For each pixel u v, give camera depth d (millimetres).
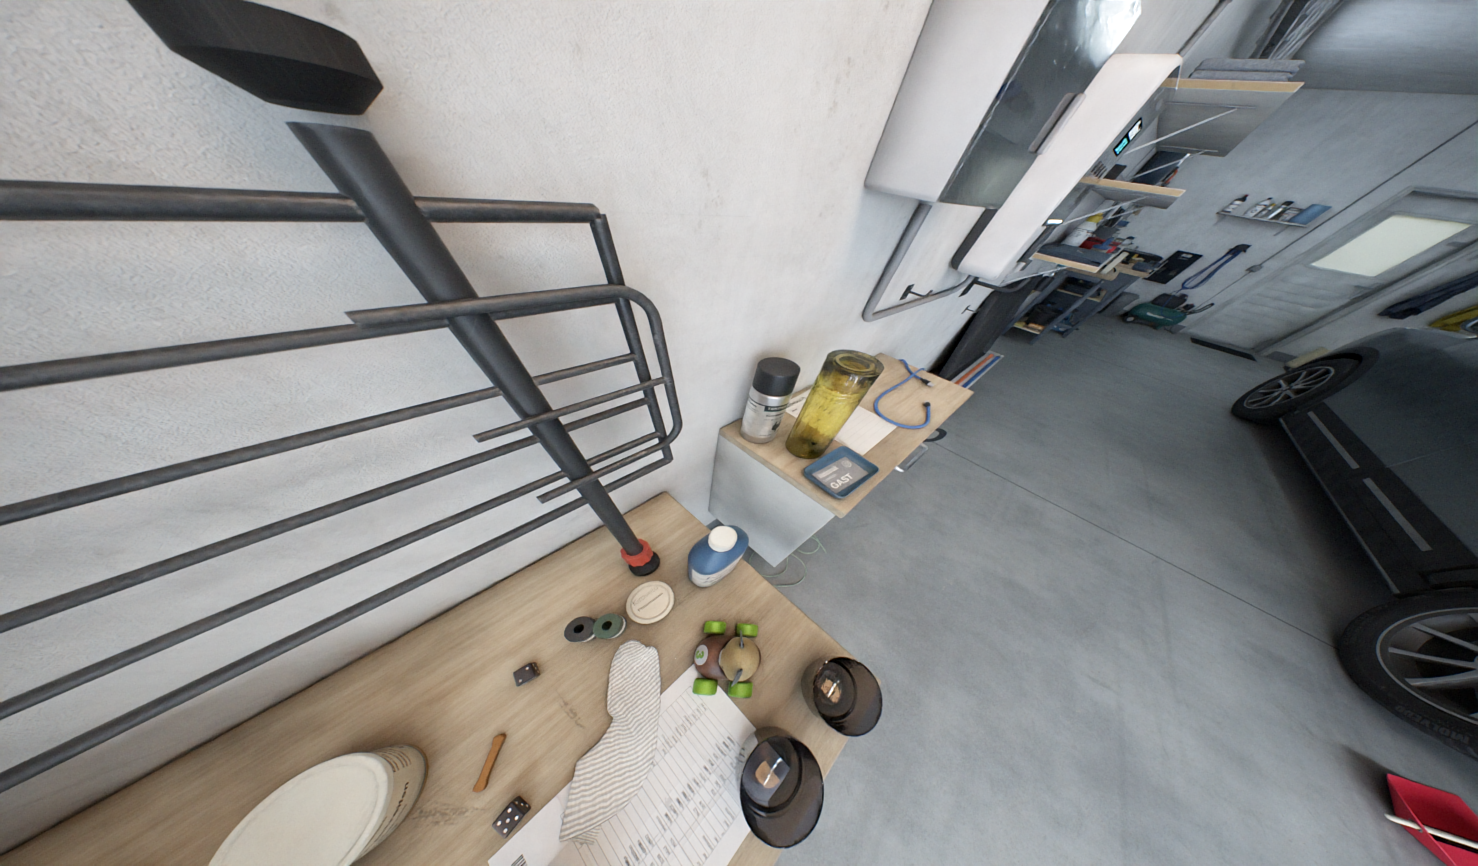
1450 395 1557
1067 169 553
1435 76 2558
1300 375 2463
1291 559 1495
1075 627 1109
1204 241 3961
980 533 1361
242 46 91
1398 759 942
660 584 474
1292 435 2098
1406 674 1031
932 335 1267
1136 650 1078
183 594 218
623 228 232
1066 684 972
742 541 416
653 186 224
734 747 371
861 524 1312
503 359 192
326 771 281
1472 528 1167
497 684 385
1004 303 1811
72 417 140
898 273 610
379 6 120
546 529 456
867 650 968
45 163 103
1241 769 873
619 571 503
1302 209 3409
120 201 99
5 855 265
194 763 312
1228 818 796
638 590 464
